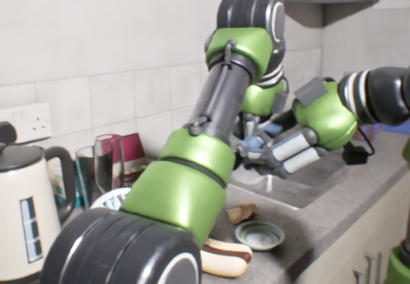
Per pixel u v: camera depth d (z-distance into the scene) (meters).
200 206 0.331
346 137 0.403
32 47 0.935
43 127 0.944
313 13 1.931
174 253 0.278
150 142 1.237
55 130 0.996
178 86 1.298
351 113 0.403
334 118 0.401
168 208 0.323
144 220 0.307
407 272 0.386
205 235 0.335
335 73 2.015
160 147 1.271
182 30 1.290
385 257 1.287
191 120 0.407
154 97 1.225
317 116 0.410
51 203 0.674
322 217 0.859
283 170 0.433
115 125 1.129
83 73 1.042
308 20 1.903
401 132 1.491
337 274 0.978
